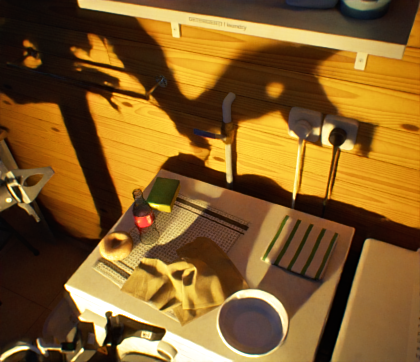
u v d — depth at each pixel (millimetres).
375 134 952
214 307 934
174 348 935
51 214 2039
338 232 1071
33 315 1883
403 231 1106
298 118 996
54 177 1773
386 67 840
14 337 1811
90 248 2092
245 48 954
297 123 993
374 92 886
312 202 1186
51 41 1226
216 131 1169
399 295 935
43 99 1435
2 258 2123
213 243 1059
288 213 1125
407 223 1082
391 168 993
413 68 818
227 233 1083
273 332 880
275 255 1016
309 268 982
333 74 901
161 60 1088
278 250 1028
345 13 663
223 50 984
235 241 1063
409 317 896
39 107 1478
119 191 1614
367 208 1109
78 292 985
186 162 1319
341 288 1392
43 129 1562
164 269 1001
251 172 1216
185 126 1211
